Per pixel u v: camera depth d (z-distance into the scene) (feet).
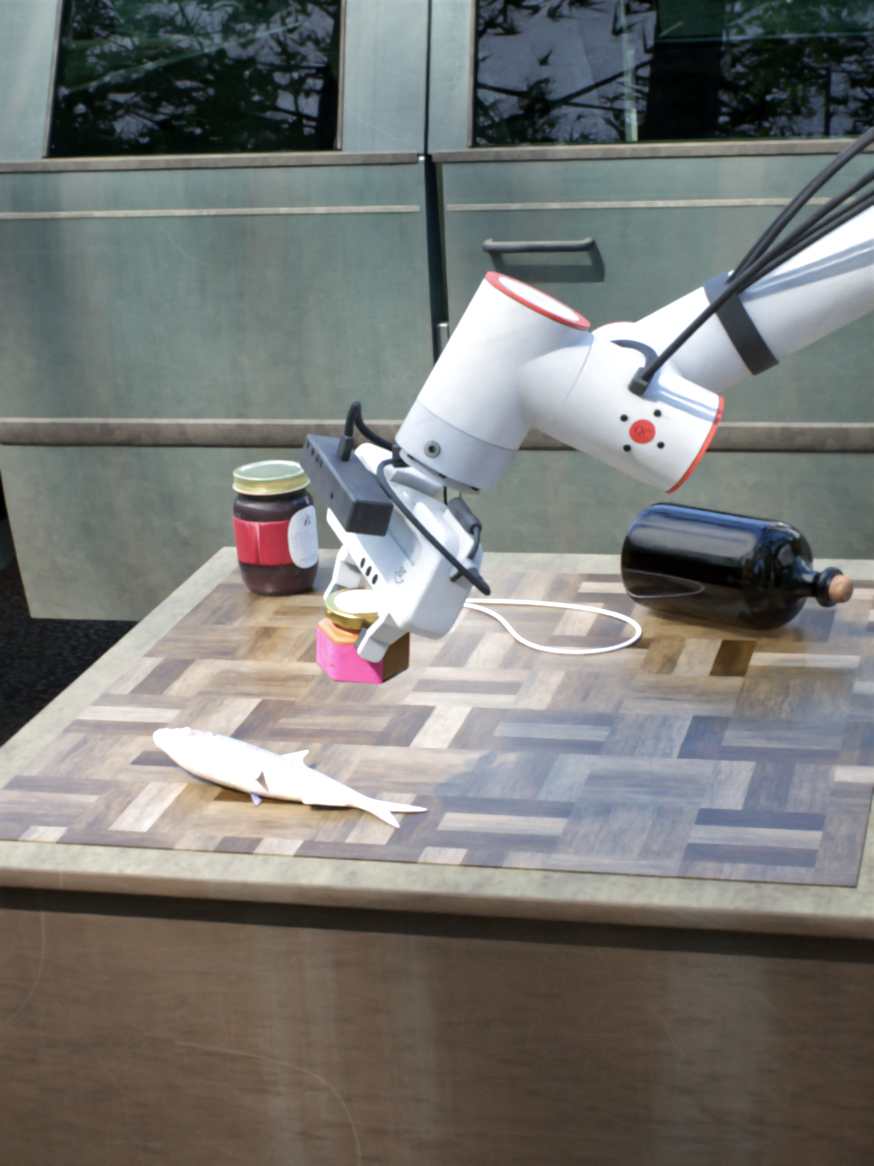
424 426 5.085
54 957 5.636
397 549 5.129
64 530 13.156
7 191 12.507
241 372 12.480
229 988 5.541
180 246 12.340
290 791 5.715
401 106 11.916
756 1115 5.305
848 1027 5.167
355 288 12.165
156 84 14.889
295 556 7.282
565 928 5.257
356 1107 5.571
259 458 12.650
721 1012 5.233
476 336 5.019
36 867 5.486
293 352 12.367
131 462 12.853
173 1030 5.625
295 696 6.473
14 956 5.665
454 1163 5.558
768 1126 5.307
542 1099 5.433
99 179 12.358
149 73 14.767
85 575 13.280
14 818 5.755
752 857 5.293
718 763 5.836
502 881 5.260
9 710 15.807
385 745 6.081
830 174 5.182
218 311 12.395
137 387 12.665
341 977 5.452
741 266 5.293
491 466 5.105
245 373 12.476
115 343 12.606
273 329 12.352
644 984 5.257
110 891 5.450
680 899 5.120
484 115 13.613
